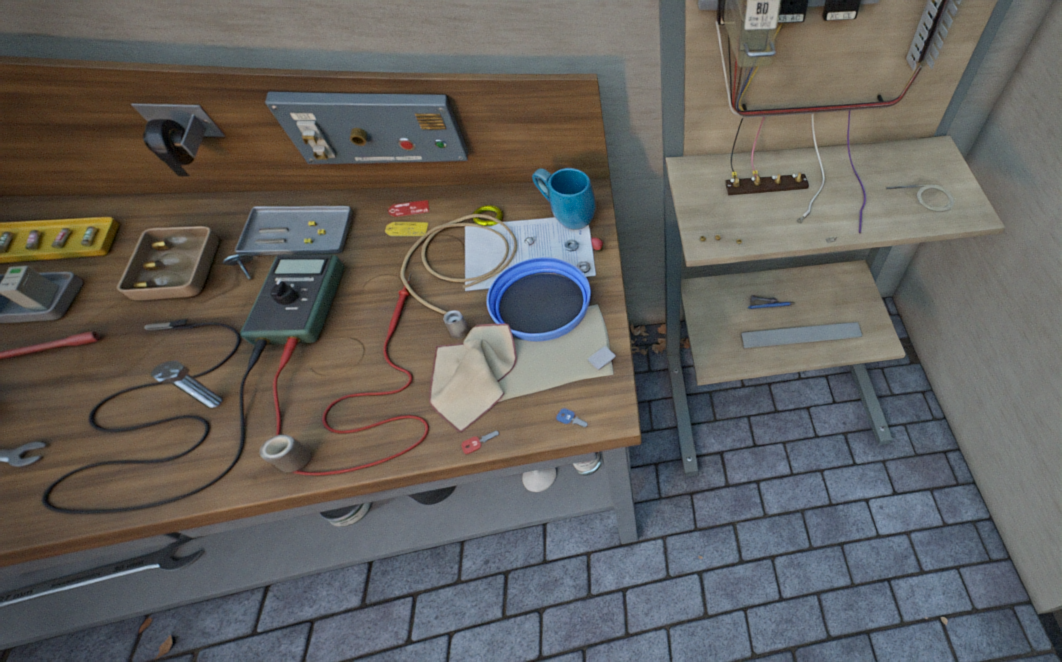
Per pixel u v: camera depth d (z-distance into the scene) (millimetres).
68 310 1086
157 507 925
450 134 1187
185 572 1439
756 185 1255
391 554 1487
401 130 1165
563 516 1552
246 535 1484
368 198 1279
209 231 1161
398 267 1188
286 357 1038
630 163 1511
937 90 1305
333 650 1525
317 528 1498
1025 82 1499
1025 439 1637
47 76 1050
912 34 1183
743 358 1603
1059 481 1538
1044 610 1676
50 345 1037
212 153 1184
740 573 1674
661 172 1554
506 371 1072
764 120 1269
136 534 928
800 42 1143
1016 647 1651
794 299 1734
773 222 1213
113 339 1062
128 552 1457
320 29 1154
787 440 1910
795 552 1723
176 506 927
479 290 1174
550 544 1676
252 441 983
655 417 1911
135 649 1522
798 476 1844
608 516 1729
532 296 1168
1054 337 1484
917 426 1978
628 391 1077
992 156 1635
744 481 1821
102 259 1145
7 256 1116
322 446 984
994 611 1693
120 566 1435
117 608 1401
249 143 1177
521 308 1151
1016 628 1676
